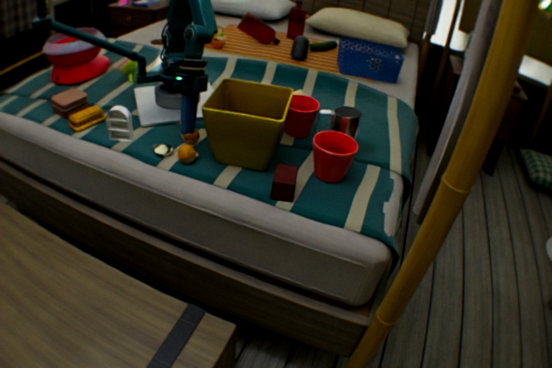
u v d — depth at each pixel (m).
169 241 1.017
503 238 1.652
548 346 1.139
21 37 2.454
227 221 0.865
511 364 1.090
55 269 0.751
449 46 2.210
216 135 0.873
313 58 1.676
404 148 1.106
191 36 0.815
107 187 0.978
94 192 1.019
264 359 1.105
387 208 0.878
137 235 1.003
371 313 0.877
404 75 1.661
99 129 1.026
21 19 2.149
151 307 0.719
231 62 1.428
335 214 0.839
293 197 0.871
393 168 1.010
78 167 0.985
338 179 0.924
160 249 0.982
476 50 0.488
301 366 1.095
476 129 0.482
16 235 0.806
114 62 1.451
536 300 1.336
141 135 1.019
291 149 1.034
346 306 0.903
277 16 2.049
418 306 1.312
